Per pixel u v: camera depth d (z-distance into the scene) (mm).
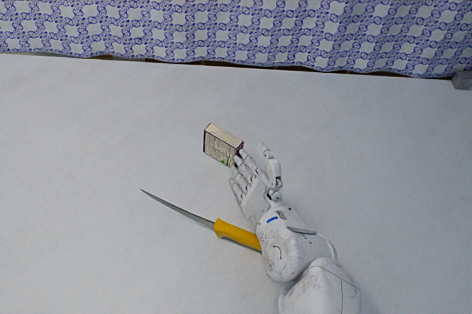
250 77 1106
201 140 963
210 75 1100
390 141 999
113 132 961
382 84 1122
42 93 1022
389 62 1133
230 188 888
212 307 733
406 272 797
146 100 1030
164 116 1001
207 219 798
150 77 1081
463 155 986
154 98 1036
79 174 885
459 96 1112
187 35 1059
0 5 999
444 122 1049
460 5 981
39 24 1049
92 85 1050
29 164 892
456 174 950
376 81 1128
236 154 874
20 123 960
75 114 987
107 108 1005
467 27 1029
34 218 816
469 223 872
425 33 1051
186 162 922
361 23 1035
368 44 1076
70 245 787
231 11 1020
